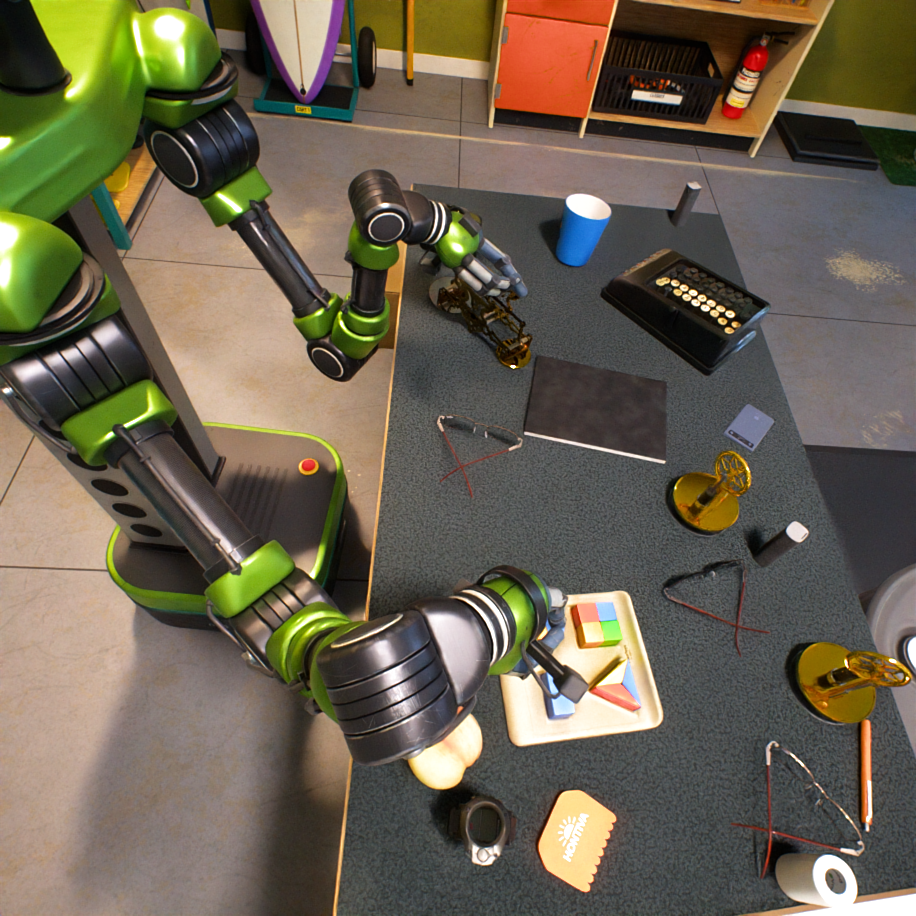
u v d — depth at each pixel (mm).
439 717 355
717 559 851
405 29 3000
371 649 346
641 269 1087
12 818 1240
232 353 1978
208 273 2168
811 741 728
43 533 1576
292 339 2041
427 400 950
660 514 882
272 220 953
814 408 2137
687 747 708
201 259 2203
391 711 343
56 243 540
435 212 834
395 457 885
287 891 1224
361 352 1034
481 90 3123
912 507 1937
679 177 2877
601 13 2506
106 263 910
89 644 1440
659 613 797
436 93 3054
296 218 2391
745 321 1029
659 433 953
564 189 2713
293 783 1329
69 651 1426
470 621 405
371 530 1685
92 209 862
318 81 2727
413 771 624
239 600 638
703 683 752
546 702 698
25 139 559
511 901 608
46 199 590
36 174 575
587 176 2792
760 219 2758
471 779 665
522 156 2823
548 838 634
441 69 3144
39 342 565
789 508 914
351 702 348
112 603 1498
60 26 668
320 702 414
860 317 2448
